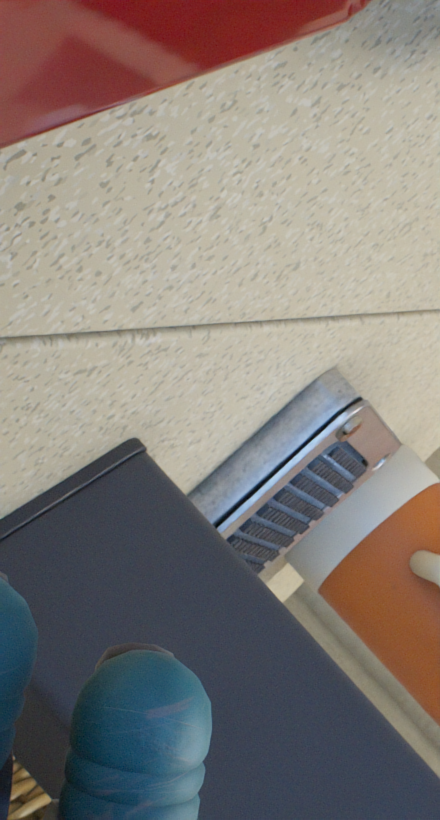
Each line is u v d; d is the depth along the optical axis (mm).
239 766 550
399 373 826
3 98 265
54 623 548
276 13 312
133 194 427
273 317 599
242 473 713
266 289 568
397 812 563
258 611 578
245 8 301
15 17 249
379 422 769
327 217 554
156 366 548
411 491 950
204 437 660
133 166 414
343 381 719
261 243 527
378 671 3113
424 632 936
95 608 556
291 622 581
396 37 472
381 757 570
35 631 174
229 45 309
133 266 465
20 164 371
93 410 538
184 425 626
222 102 422
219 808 541
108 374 521
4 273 409
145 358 534
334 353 702
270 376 658
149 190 432
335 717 570
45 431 520
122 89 292
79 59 272
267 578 1018
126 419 570
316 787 556
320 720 568
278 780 552
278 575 1038
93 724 171
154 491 584
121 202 426
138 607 562
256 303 572
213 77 407
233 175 466
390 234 623
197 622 567
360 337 713
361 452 794
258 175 479
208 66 310
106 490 577
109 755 171
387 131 529
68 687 540
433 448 1080
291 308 606
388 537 940
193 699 174
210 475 715
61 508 568
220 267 517
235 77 416
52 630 547
